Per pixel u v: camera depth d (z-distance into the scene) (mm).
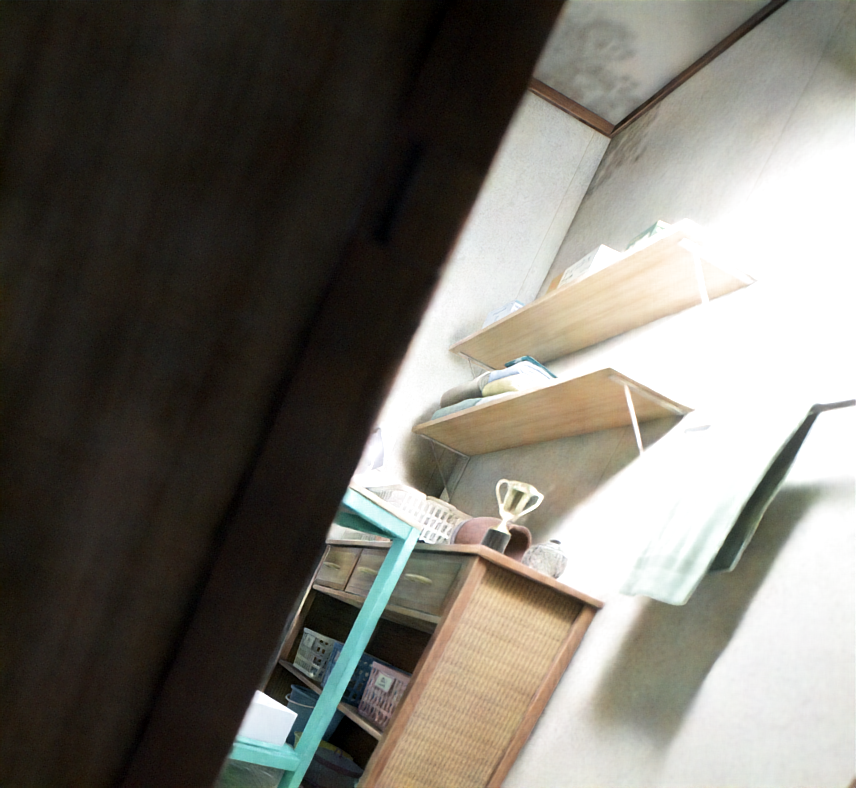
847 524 1103
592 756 1426
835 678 1037
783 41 1661
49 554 635
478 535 1739
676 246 1464
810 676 1073
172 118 556
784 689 1103
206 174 568
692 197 1778
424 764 1636
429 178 569
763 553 1225
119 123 555
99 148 558
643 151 2079
